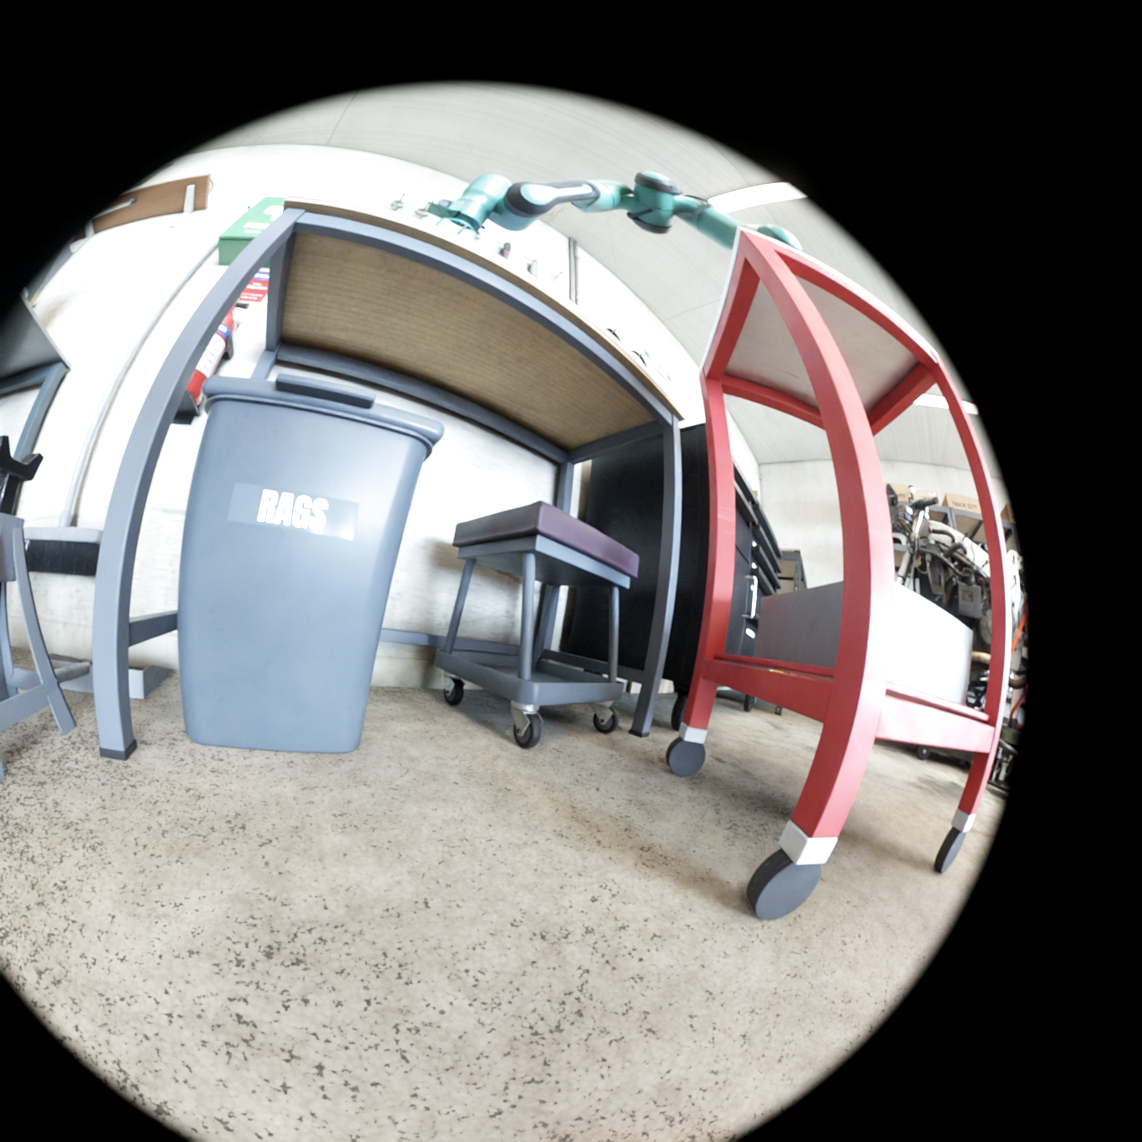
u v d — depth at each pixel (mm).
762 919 140
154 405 189
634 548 864
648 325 1230
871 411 191
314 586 353
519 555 586
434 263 300
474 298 406
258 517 309
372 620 395
